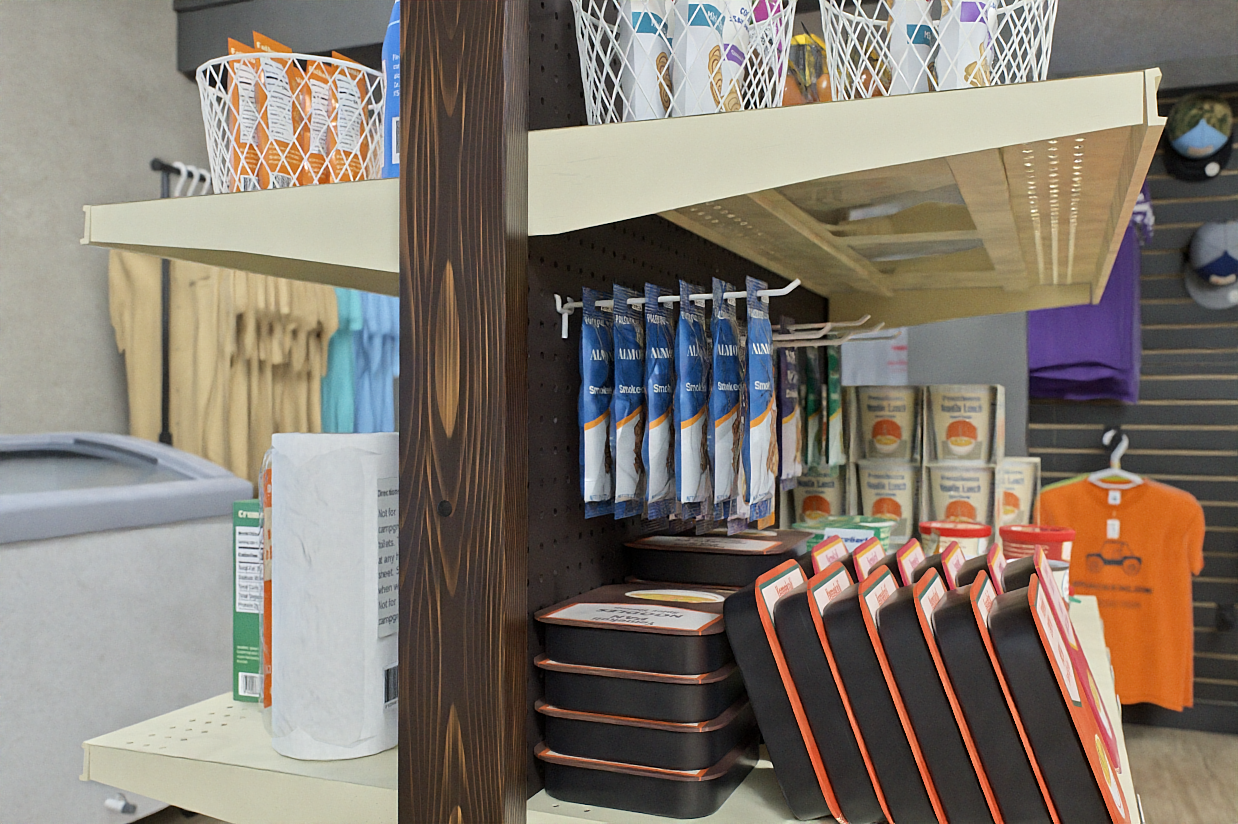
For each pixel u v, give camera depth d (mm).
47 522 2118
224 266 1142
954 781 739
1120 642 3138
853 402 1597
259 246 912
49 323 2924
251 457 2936
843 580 884
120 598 2294
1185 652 3073
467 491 782
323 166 968
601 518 988
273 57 946
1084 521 3166
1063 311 3190
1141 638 3121
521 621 797
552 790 838
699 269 1255
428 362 794
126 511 2297
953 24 792
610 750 818
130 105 3176
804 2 2759
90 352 3047
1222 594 3284
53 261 2935
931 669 744
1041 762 719
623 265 1036
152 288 2932
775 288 1592
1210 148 3213
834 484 1601
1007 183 978
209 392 2853
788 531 1124
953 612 756
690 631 790
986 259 1502
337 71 964
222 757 942
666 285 1150
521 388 795
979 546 1423
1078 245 1370
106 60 3096
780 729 783
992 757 733
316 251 890
